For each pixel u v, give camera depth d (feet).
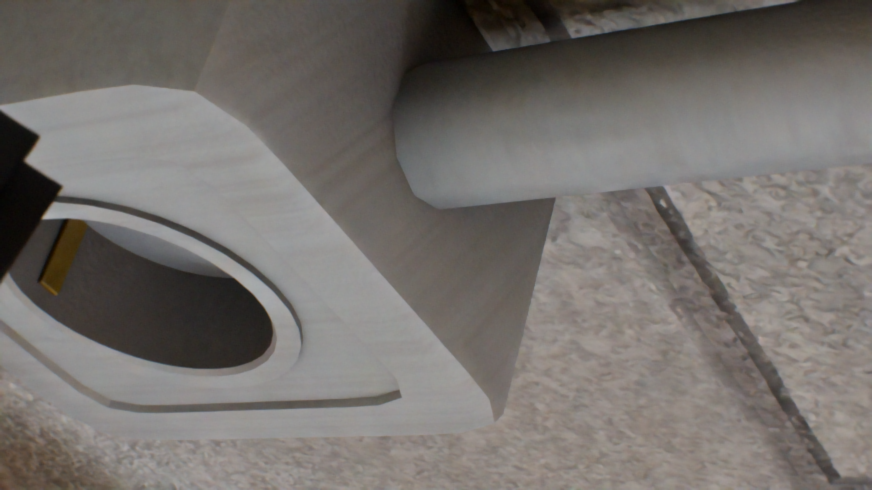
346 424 0.764
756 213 0.793
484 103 0.629
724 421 0.990
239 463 1.244
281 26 0.591
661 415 1.003
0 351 0.790
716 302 0.873
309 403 0.760
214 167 0.594
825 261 0.814
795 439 0.988
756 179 0.769
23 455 1.347
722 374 0.940
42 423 1.273
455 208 0.691
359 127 0.629
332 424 0.768
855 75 0.552
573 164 0.619
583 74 0.609
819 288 0.837
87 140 0.599
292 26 0.596
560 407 1.028
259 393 0.768
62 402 0.827
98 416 0.832
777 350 0.901
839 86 0.555
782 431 0.983
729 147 0.586
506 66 0.633
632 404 1.000
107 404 0.818
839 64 0.555
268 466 1.235
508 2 0.702
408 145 0.648
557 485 1.134
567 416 1.036
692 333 0.908
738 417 0.981
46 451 1.325
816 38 0.561
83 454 1.310
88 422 0.842
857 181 0.751
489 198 0.657
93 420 0.838
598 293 0.895
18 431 1.301
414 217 0.660
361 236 0.625
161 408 0.808
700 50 0.586
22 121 0.599
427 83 0.651
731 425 0.992
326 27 0.615
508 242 0.732
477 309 0.701
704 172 0.605
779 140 0.575
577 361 0.969
